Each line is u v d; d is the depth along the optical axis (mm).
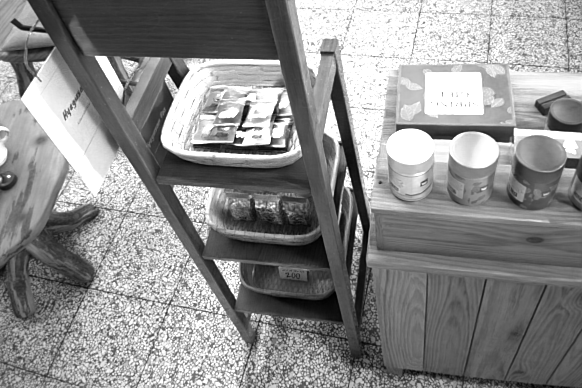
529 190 845
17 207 1575
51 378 1695
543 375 1340
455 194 896
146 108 994
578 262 943
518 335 1172
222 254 1251
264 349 1667
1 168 1680
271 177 994
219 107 1072
